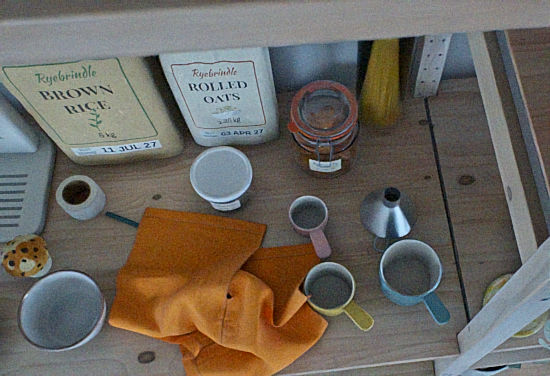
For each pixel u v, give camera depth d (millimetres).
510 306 569
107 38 162
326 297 820
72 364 778
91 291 797
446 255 856
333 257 849
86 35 160
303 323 802
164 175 890
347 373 1008
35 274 802
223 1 157
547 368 1248
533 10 172
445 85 972
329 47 888
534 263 494
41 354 781
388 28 172
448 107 955
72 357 781
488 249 862
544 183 511
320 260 826
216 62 733
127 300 806
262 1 158
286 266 838
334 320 813
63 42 161
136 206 868
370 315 818
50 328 781
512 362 961
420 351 801
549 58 557
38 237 798
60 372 773
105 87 717
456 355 805
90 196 835
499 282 831
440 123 943
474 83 975
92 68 688
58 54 165
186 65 731
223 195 801
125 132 813
